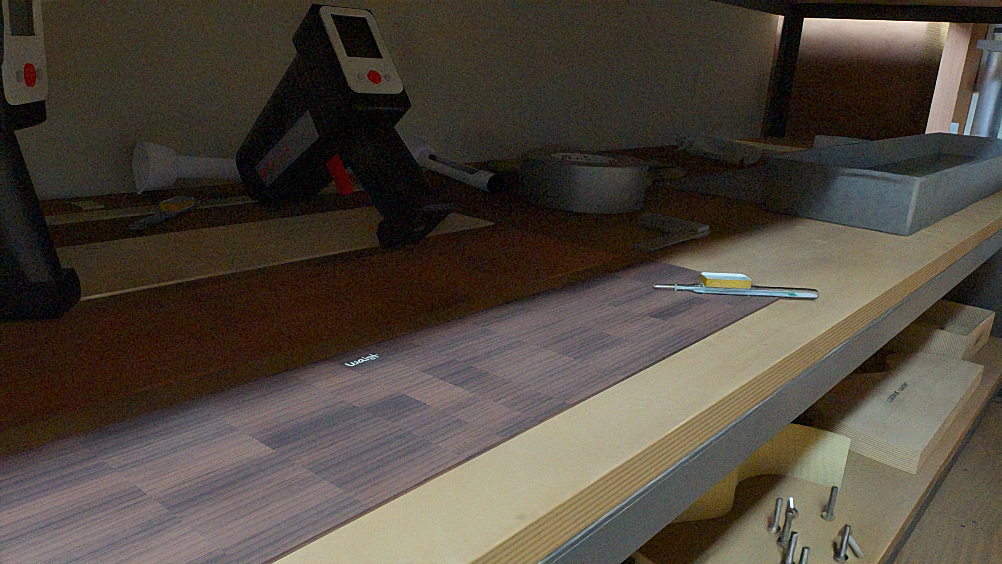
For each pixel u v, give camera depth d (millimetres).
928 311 1831
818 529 987
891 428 1203
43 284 434
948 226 941
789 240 798
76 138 784
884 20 1834
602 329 489
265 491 289
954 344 1575
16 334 415
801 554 866
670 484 377
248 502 282
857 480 1114
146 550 252
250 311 475
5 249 427
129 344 413
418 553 264
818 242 799
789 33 1977
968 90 3330
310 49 655
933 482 1153
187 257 578
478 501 297
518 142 1320
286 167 717
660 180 1141
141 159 772
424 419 354
